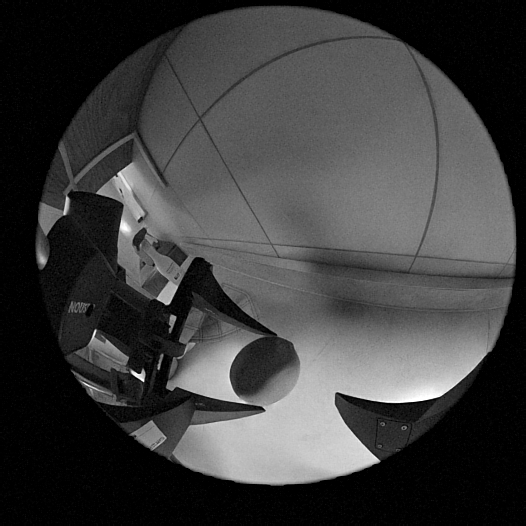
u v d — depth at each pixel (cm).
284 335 20.3
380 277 14.0
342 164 9.1
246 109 8.3
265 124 9.0
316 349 16.8
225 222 24.0
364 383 10.3
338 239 15.1
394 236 10.9
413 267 11.7
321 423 7.8
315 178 11.2
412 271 12.2
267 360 8.2
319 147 8.9
